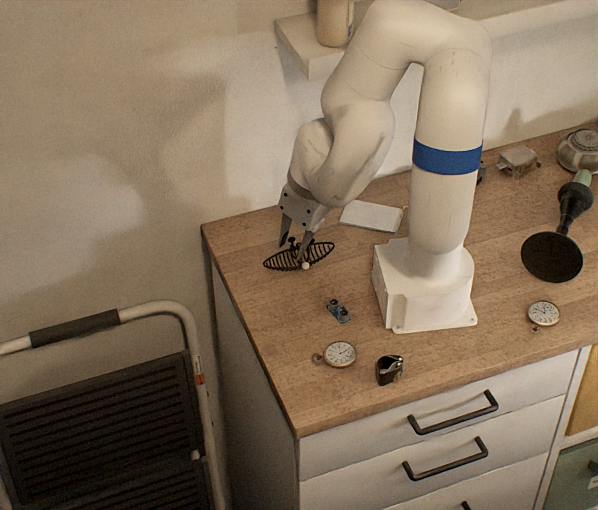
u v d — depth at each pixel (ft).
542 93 5.933
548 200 5.749
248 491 6.694
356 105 4.265
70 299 5.644
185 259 5.764
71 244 5.380
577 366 5.308
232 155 5.376
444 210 4.193
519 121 6.020
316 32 4.759
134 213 5.396
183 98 5.015
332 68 4.648
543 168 5.942
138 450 6.251
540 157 6.011
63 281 5.535
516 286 5.287
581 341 5.070
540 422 5.569
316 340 5.029
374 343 5.017
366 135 4.252
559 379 5.331
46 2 4.417
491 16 4.808
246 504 6.929
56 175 5.046
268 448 5.603
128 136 5.047
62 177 5.067
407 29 4.034
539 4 4.879
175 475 6.478
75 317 5.752
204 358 6.413
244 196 5.606
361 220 5.610
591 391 5.601
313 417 4.707
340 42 4.704
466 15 4.923
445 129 3.916
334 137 4.341
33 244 5.286
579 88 6.021
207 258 5.824
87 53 4.654
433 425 4.978
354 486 5.294
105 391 5.911
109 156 5.086
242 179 5.516
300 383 4.844
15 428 5.818
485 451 5.349
